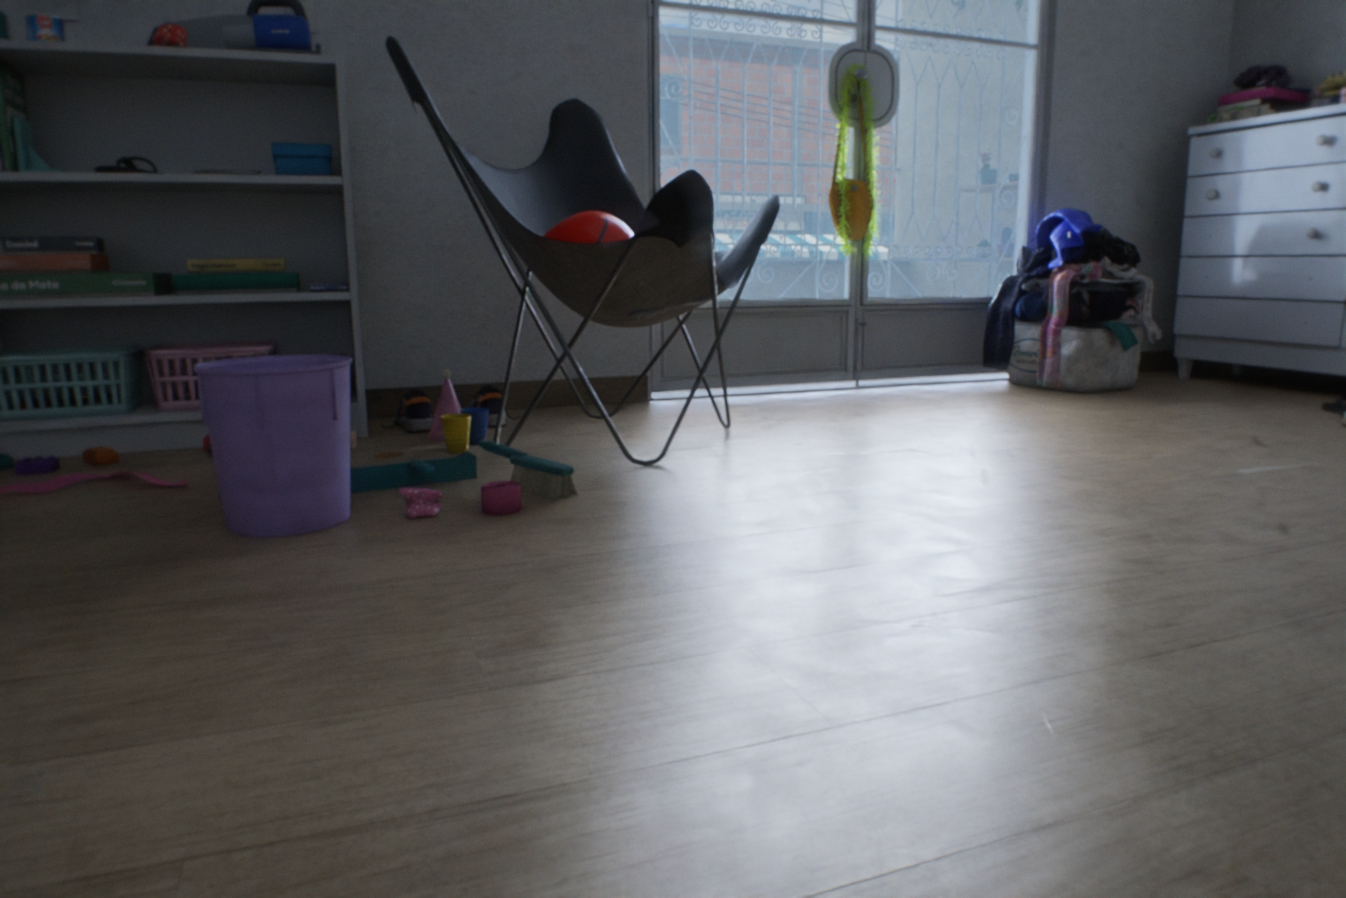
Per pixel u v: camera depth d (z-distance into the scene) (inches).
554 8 98.85
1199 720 31.56
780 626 40.65
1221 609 41.96
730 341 116.24
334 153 92.22
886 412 101.47
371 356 98.70
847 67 113.93
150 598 44.26
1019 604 43.00
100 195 85.29
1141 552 50.68
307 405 53.71
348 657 37.49
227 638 39.40
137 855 24.40
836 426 92.56
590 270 72.10
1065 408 103.82
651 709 32.99
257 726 31.67
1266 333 118.48
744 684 34.95
